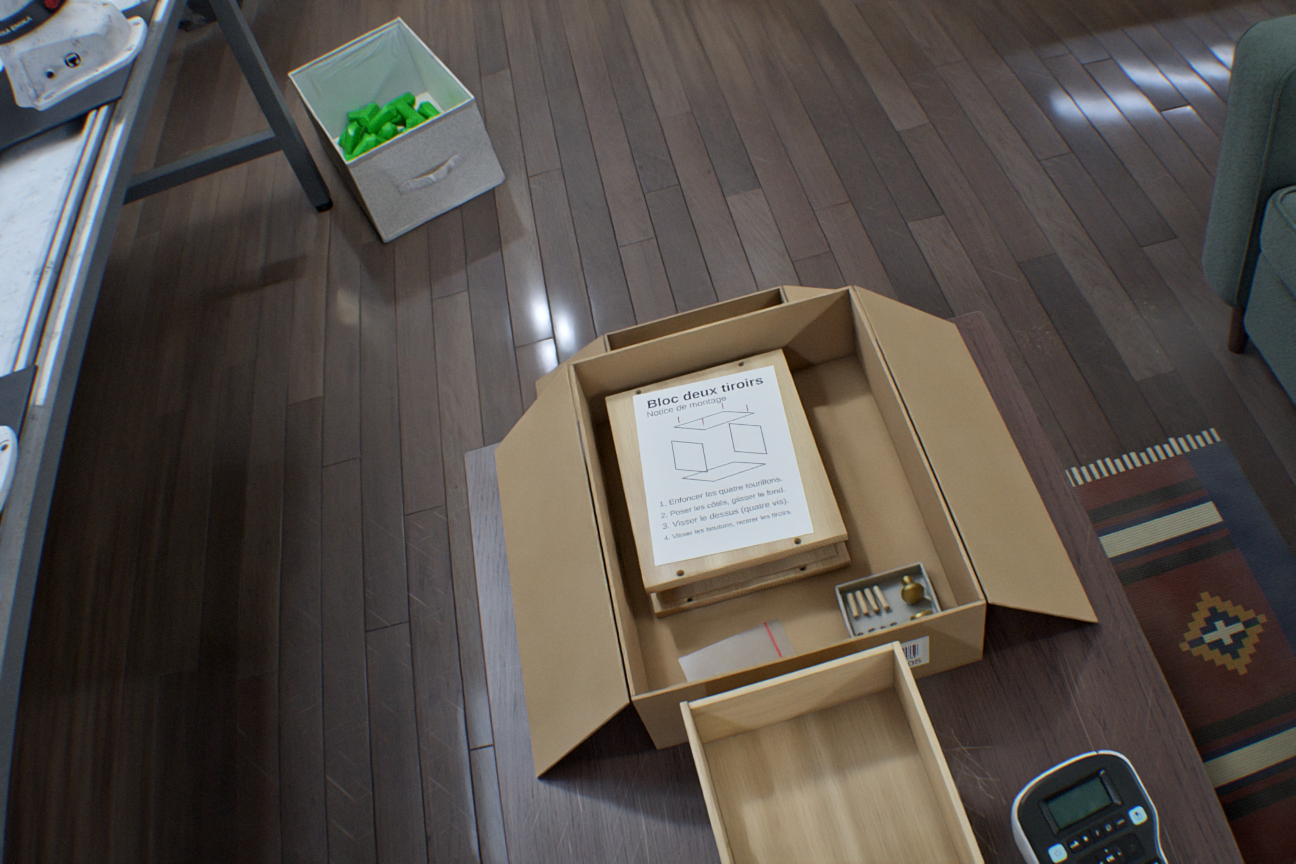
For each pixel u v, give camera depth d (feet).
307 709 5.283
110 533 6.272
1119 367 5.630
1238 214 4.671
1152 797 2.865
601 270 6.833
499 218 7.351
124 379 7.129
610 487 3.895
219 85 9.427
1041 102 7.083
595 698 3.135
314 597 5.702
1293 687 4.361
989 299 6.093
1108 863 2.663
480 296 6.902
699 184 7.172
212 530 6.129
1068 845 2.707
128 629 5.797
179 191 8.444
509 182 7.579
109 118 4.581
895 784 2.804
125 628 5.803
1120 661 3.140
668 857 3.050
